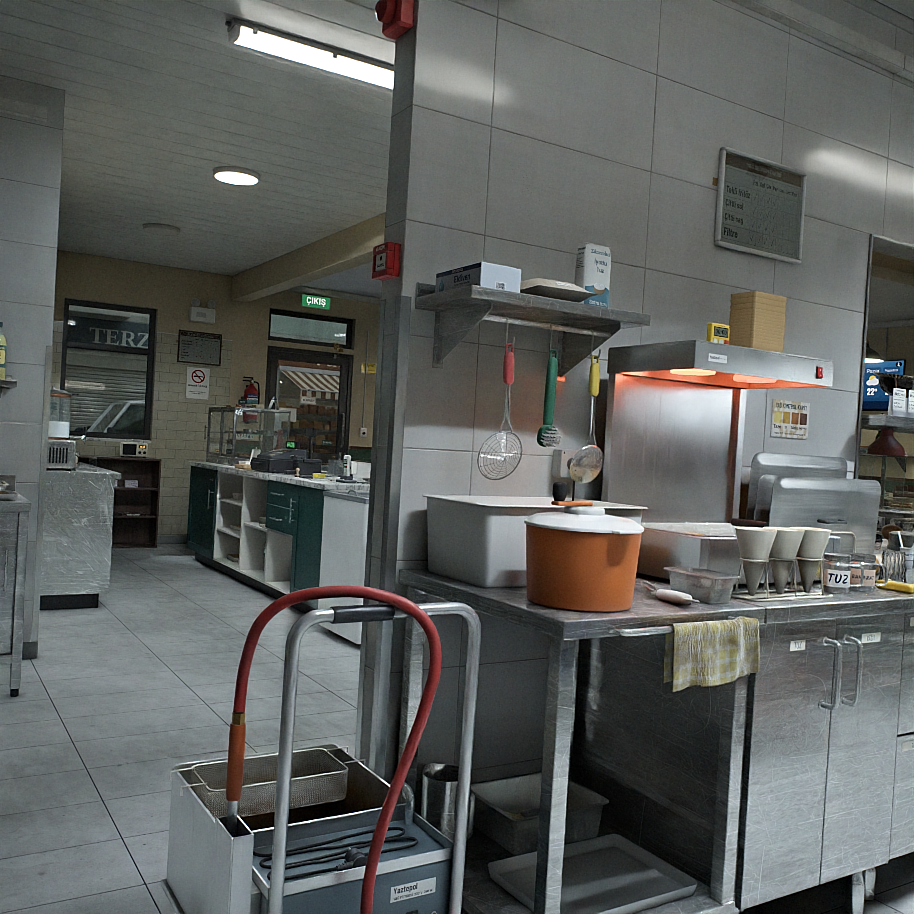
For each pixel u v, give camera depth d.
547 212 2.589
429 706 1.626
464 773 1.762
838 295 3.293
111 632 5.269
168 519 9.452
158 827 2.733
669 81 2.813
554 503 1.952
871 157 3.359
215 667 4.622
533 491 2.607
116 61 4.162
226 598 6.554
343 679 4.534
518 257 2.543
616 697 2.514
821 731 2.252
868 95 3.333
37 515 4.570
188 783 2.146
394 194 2.413
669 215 2.838
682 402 2.764
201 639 5.224
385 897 1.718
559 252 2.618
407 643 2.347
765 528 2.254
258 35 3.692
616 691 2.515
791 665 2.180
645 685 2.420
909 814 2.483
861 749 2.343
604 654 2.564
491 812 2.364
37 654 4.677
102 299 9.016
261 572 7.114
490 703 2.560
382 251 2.371
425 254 2.386
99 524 5.915
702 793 2.235
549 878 1.817
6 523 3.908
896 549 3.536
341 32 3.727
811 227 3.198
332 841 1.830
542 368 2.604
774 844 2.176
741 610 2.045
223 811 2.008
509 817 2.276
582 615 1.849
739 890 2.129
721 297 2.976
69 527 5.820
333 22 3.648
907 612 2.436
